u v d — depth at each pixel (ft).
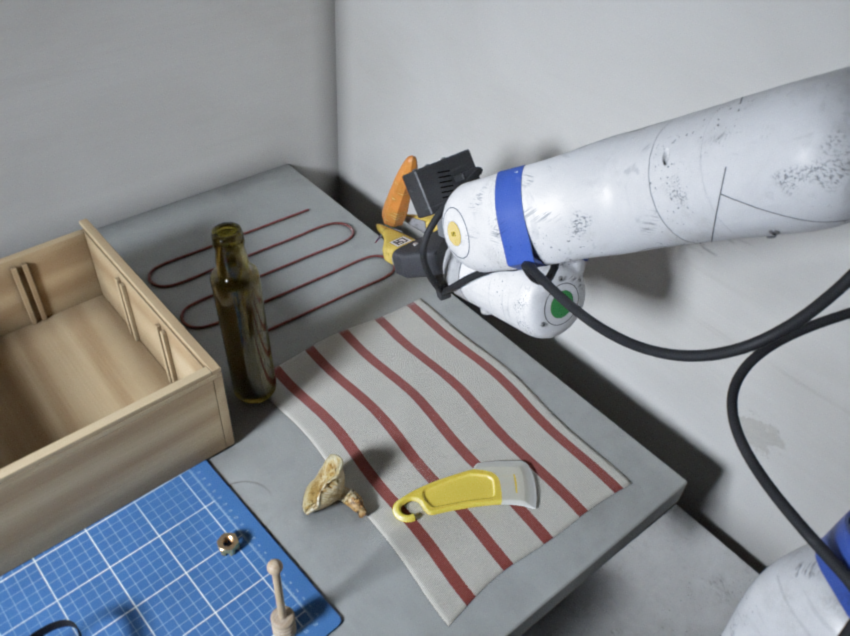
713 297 2.525
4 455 2.415
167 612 2.067
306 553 2.239
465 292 2.303
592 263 2.927
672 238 1.560
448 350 2.940
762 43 2.045
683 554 2.768
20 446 2.446
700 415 2.785
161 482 2.381
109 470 2.193
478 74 3.017
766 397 2.510
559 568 2.237
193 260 3.313
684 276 2.589
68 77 3.009
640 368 2.943
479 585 2.181
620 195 1.582
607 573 2.697
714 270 2.478
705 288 2.537
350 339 2.963
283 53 3.602
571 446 2.596
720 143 1.344
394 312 3.099
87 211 3.395
